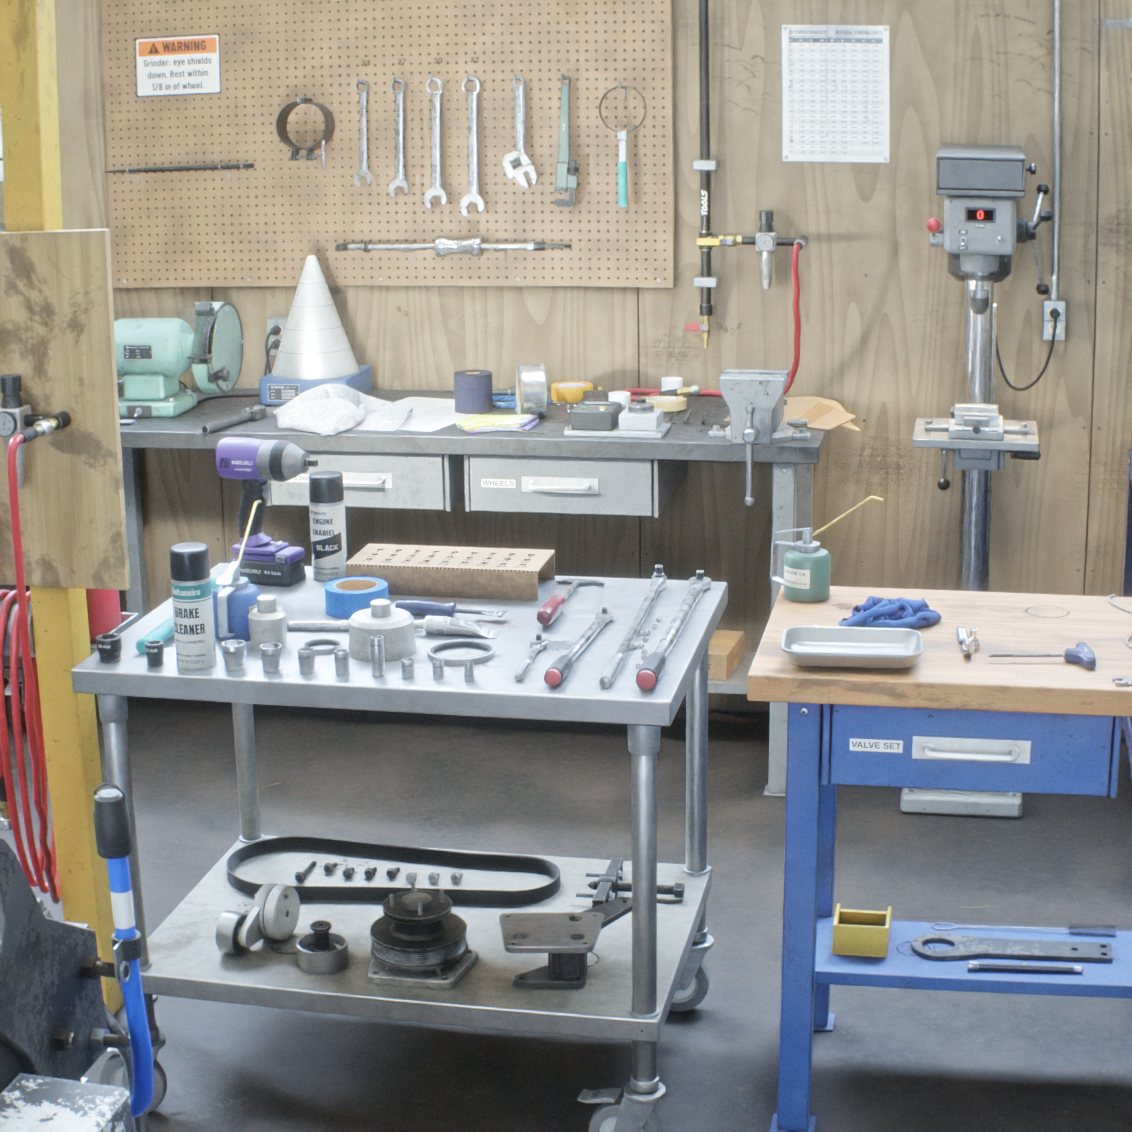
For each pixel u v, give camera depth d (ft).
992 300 16.156
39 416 11.455
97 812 4.918
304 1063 12.280
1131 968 11.544
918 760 10.587
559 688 10.377
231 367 17.398
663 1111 11.671
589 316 17.914
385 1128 11.512
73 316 11.454
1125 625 11.271
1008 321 17.178
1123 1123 11.294
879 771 10.646
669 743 17.866
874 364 17.515
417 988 11.132
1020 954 11.733
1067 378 17.200
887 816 16.090
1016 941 11.904
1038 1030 12.479
